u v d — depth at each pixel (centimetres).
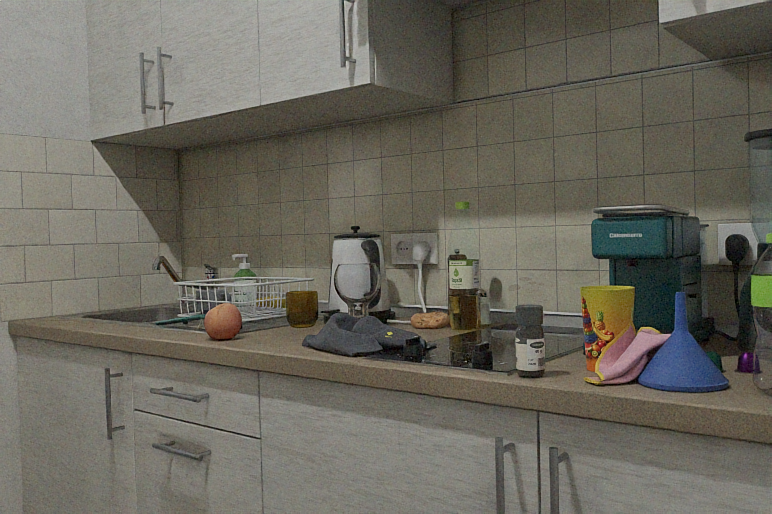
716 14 109.5
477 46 171.5
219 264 236.2
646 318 122.4
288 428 134.6
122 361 170.1
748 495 84.8
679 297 96.7
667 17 112.7
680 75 142.4
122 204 232.2
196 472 153.2
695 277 124.8
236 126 202.8
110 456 175.1
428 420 113.9
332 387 127.0
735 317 137.7
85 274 222.1
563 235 159.4
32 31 209.9
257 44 173.1
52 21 214.6
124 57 209.7
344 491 126.1
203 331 166.1
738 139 136.2
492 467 106.8
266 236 221.2
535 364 103.5
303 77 163.7
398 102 173.3
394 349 131.0
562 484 99.8
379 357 122.7
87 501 182.9
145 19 202.3
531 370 103.5
